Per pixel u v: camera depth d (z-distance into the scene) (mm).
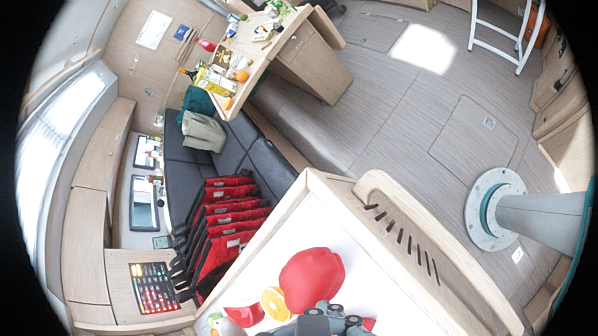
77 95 388
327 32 813
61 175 238
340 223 199
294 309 153
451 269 281
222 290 337
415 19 941
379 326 153
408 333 128
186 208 883
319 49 884
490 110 628
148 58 1145
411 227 377
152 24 922
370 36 1184
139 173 1205
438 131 845
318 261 173
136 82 1200
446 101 819
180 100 1735
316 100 1414
